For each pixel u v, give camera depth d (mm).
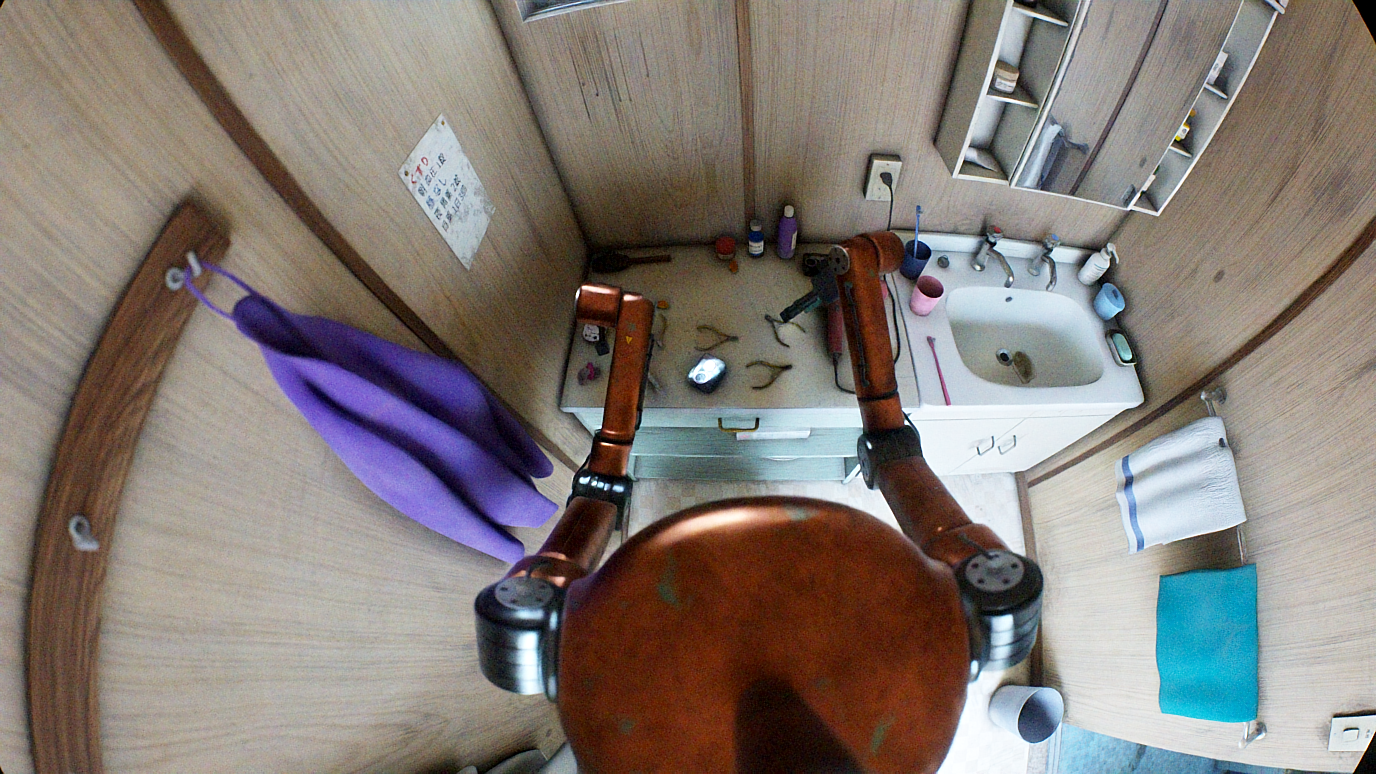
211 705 182
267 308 253
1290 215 275
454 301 621
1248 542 401
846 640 297
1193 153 478
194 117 184
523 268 841
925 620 294
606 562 381
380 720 382
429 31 458
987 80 540
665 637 318
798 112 799
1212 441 508
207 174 215
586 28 654
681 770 260
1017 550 1354
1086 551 995
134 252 161
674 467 1639
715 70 731
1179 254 632
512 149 755
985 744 1046
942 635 286
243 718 209
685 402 978
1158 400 748
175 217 187
